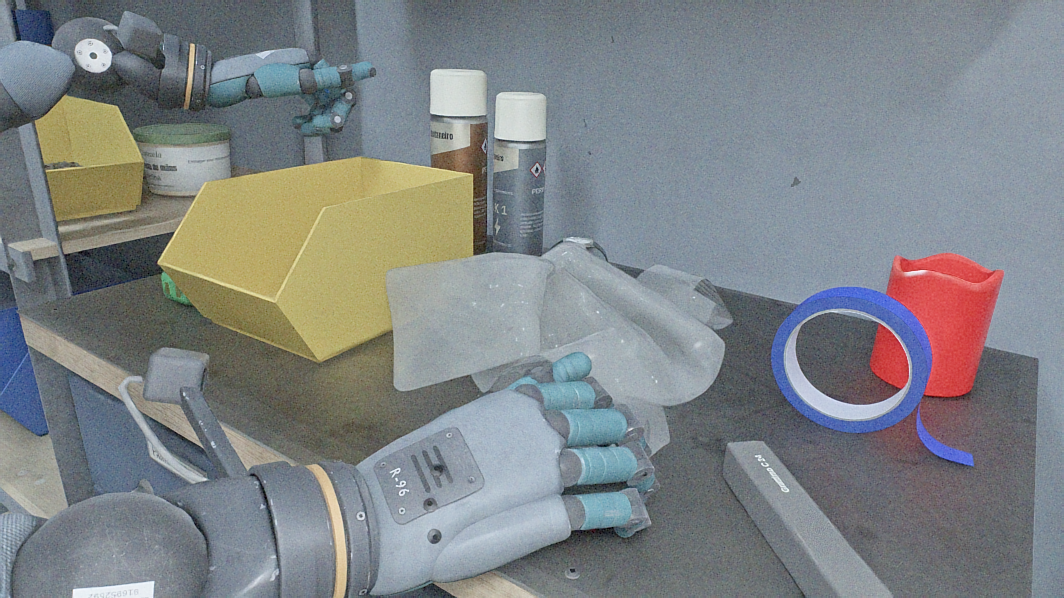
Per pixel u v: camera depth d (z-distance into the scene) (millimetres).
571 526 295
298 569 249
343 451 445
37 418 1125
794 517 356
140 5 1287
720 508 402
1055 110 574
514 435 307
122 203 862
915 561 366
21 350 1269
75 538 225
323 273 538
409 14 933
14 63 557
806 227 714
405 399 510
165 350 324
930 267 569
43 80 568
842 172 680
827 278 717
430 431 312
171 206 903
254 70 635
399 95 983
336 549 261
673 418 496
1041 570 677
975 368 535
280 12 1076
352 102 681
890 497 417
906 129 639
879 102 646
